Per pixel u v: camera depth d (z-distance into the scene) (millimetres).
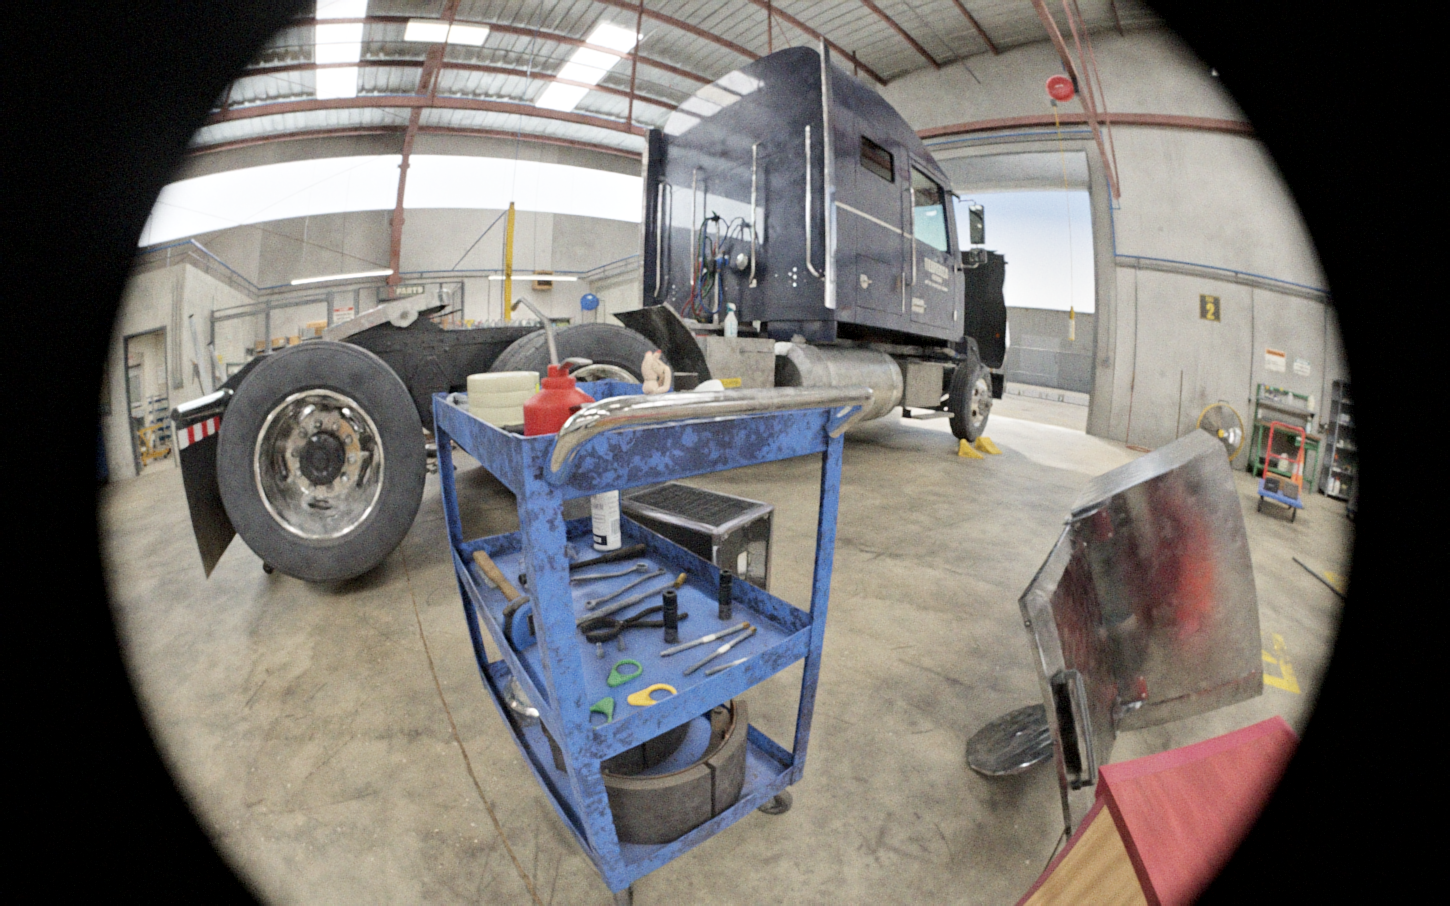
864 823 864
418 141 8777
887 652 1533
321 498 1634
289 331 7988
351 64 4842
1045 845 689
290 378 1267
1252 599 655
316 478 1512
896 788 957
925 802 900
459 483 3419
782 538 2552
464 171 9878
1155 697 873
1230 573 713
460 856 691
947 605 1822
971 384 5201
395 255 8941
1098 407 6871
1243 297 4179
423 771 899
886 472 3990
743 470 3963
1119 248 5876
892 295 3710
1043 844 694
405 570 1961
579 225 12569
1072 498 3282
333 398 1453
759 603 890
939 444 5365
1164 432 5912
